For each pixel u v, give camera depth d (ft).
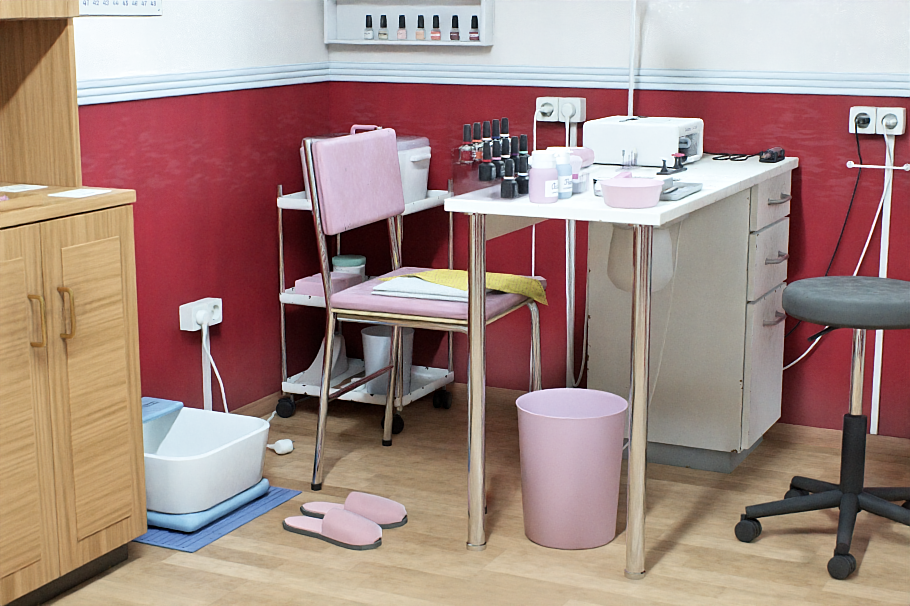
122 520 9.968
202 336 12.911
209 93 12.712
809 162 12.530
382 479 12.007
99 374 9.607
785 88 12.469
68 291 9.146
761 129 12.659
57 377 9.258
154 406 11.695
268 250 13.750
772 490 11.731
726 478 12.024
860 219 12.429
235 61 13.014
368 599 9.622
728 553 10.409
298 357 14.390
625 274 10.875
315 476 11.718
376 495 11.623
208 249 12.900
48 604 9.547
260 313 13.723
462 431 13.326
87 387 9.512
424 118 14.057
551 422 10.251
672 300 12.040
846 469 10.502
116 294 9.690
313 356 14.640
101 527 9.763
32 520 9.156
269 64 13.494
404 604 9.542
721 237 11.763
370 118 14.314
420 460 12.496
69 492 9.457
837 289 10.255
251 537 10.724
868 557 10.332
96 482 9.676
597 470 10.344
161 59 12.083
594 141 11.860
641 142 11.688
